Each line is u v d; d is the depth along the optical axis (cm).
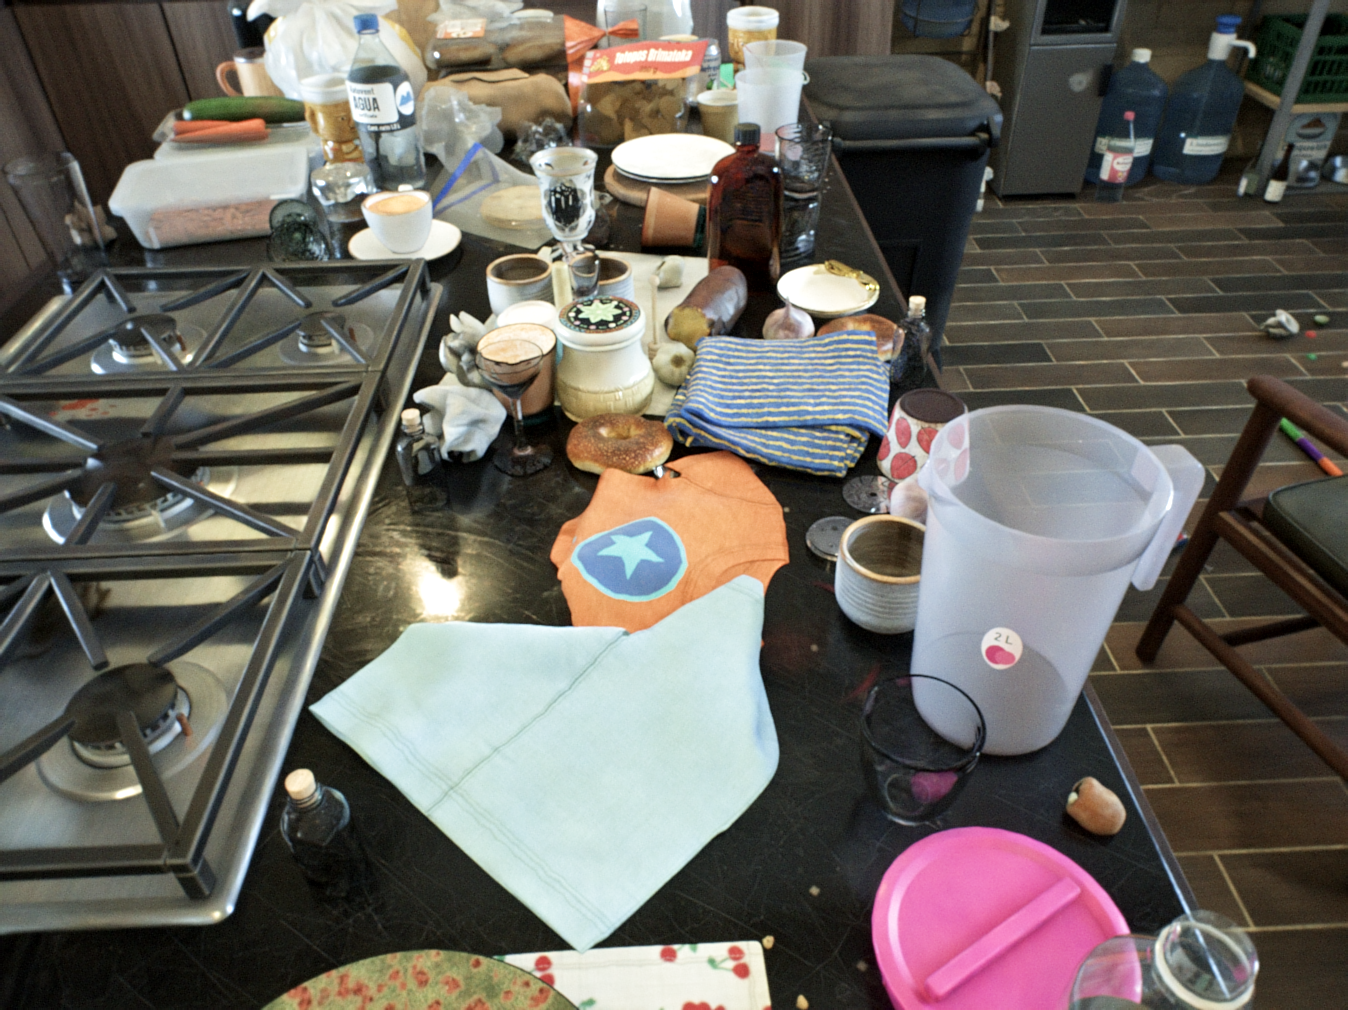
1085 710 72.6
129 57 325.4
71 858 59.2
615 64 166.8
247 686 69.7
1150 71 400.6
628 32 184.8
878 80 238.1
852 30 328.9
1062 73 360.0
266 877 63.2
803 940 59.2
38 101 327.5
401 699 72.6
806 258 135.8
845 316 122.1
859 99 230.4
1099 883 61.7
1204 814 169.7
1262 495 174.2
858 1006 56.1
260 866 63.8
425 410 106.9
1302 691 190.8
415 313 124.2
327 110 150.0
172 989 57.6
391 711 71.7
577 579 79.4
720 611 79.0
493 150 174.0
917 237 246.8
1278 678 193.5
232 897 61.8
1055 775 68.1
